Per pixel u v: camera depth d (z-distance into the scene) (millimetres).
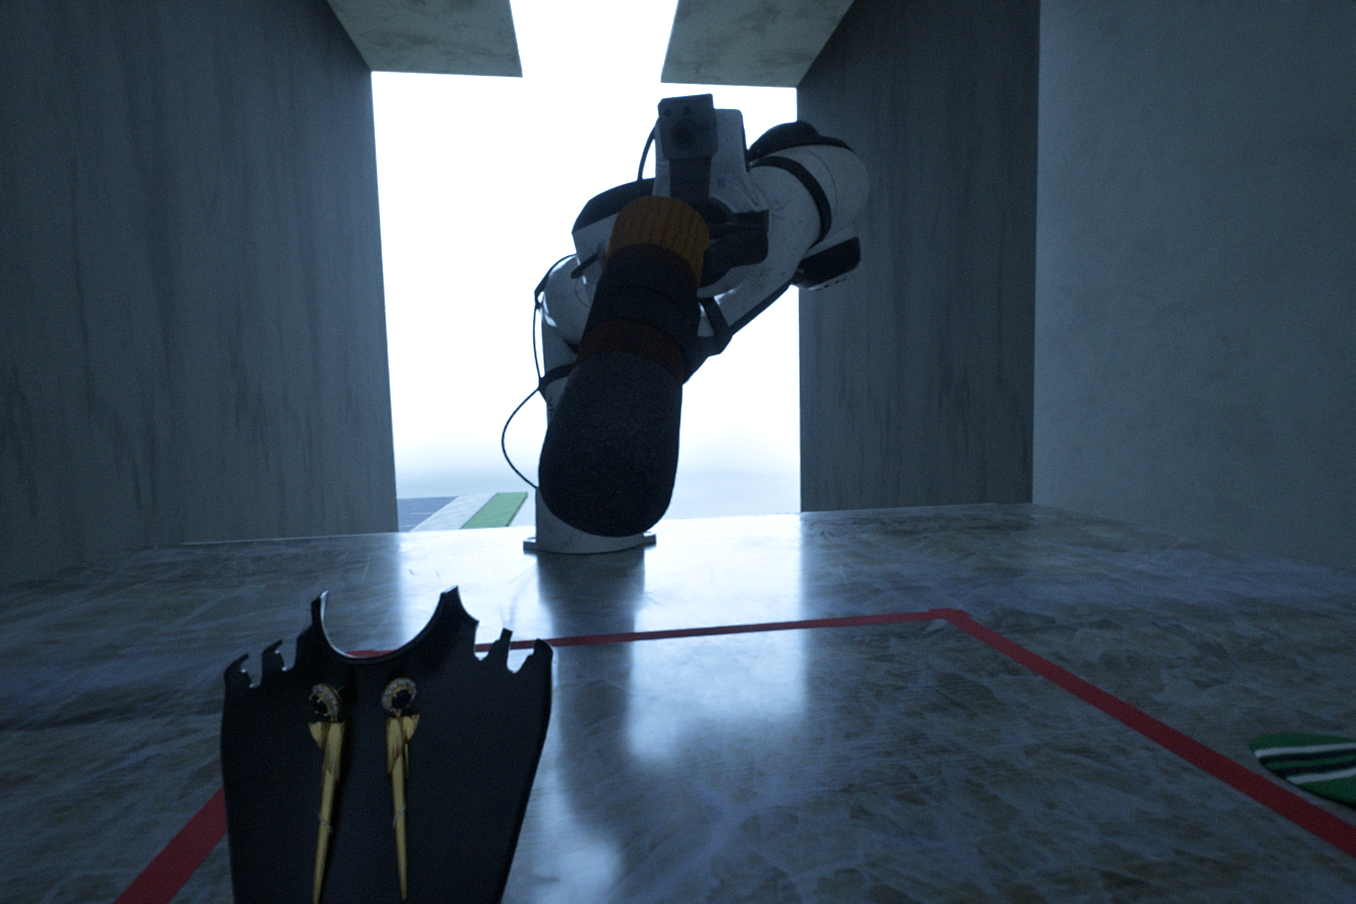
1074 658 495
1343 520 1573
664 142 455
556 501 305
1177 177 1970
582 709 431
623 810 322
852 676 472
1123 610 604
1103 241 2252
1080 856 282
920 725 399
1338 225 1562
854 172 771
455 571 816
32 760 386
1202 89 1884
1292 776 334
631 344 298
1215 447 1881
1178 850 285
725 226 441
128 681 499
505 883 192
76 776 367
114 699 467
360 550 959
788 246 716
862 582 719
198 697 467
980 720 403
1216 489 1882
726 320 675
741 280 519
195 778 361
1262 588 661
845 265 892
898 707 423
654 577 762
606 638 563
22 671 525
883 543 915
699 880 273
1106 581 699
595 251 587
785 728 399
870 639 545
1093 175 2286
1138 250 2114
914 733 389
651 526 318
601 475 284
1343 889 261
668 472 291
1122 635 541
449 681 199
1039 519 1066
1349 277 1543
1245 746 367
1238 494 1820
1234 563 761
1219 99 1836
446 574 802
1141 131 2089
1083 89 2318
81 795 348
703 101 435
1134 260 2130
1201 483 1927
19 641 598
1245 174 1772
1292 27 1648
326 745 183
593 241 584
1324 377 1601
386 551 947
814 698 439
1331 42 1565
